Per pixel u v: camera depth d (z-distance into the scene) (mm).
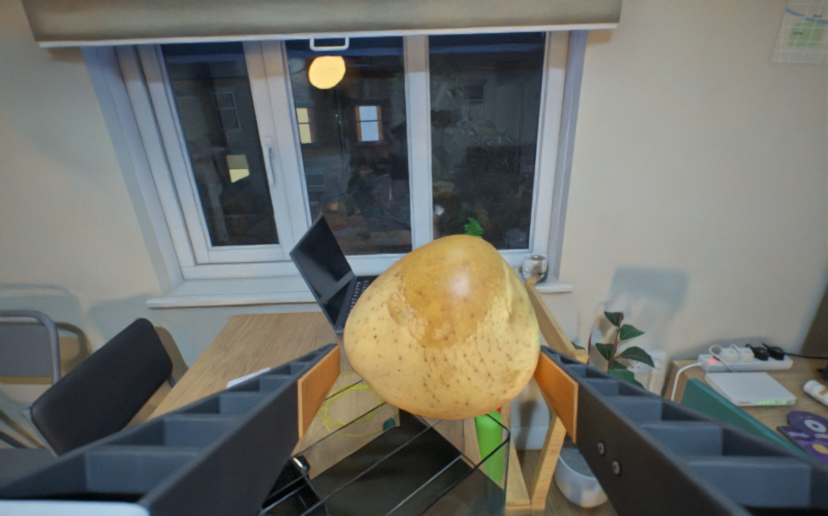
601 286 1377
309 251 963
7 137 1140
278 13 966
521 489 1012
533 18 982
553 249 1397
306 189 1369
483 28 991
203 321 1397
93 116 1123
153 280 1329
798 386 1293
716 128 1175
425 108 1255
